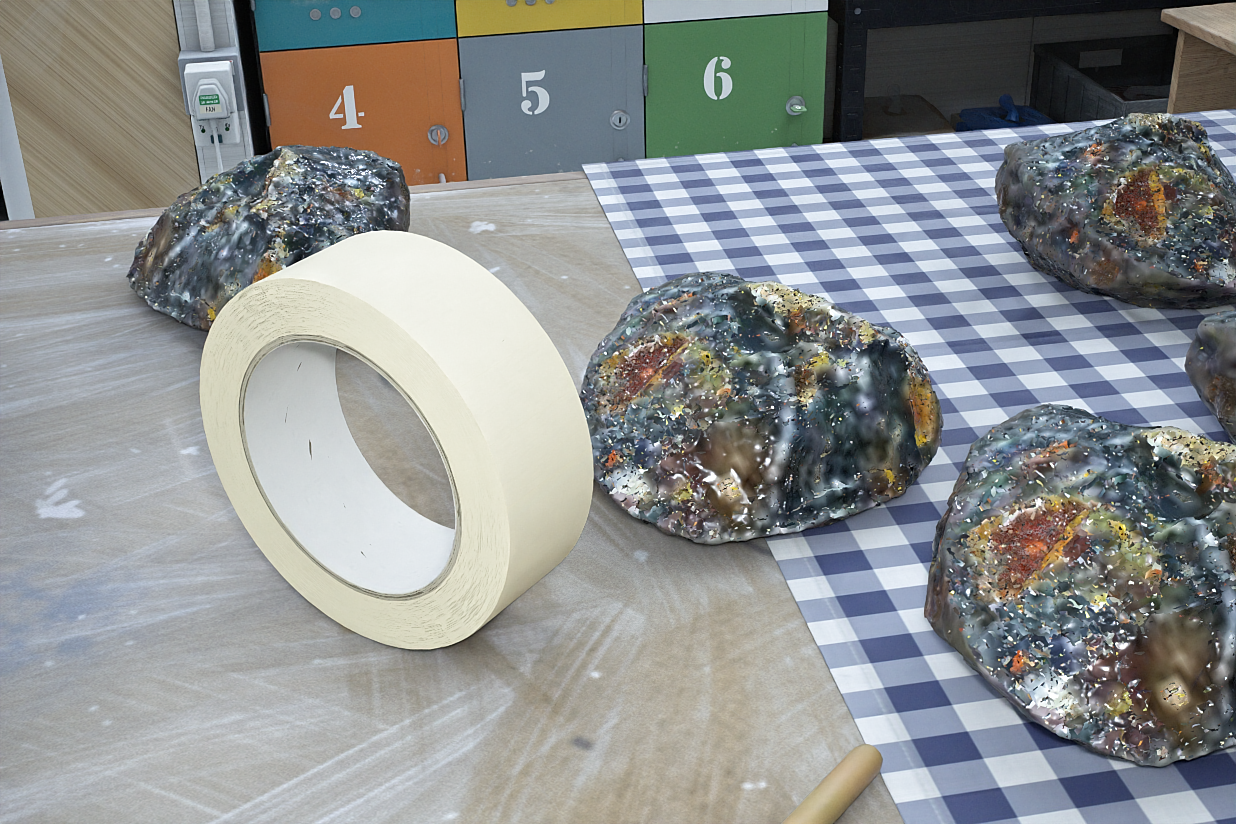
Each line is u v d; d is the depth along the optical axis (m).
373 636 0.460
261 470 0.461
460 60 2.493
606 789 0.405
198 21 2.317
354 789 0.407
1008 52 3.168
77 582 0.491
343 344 0.414
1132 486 0.421
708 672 0.445
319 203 0.637
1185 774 0.403
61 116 2.368
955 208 0.743
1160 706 0.398
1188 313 0.639
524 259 0.704
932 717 0.425
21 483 0.544
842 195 0.761
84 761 0.418
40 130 2.372
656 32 2.530
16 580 0.493
